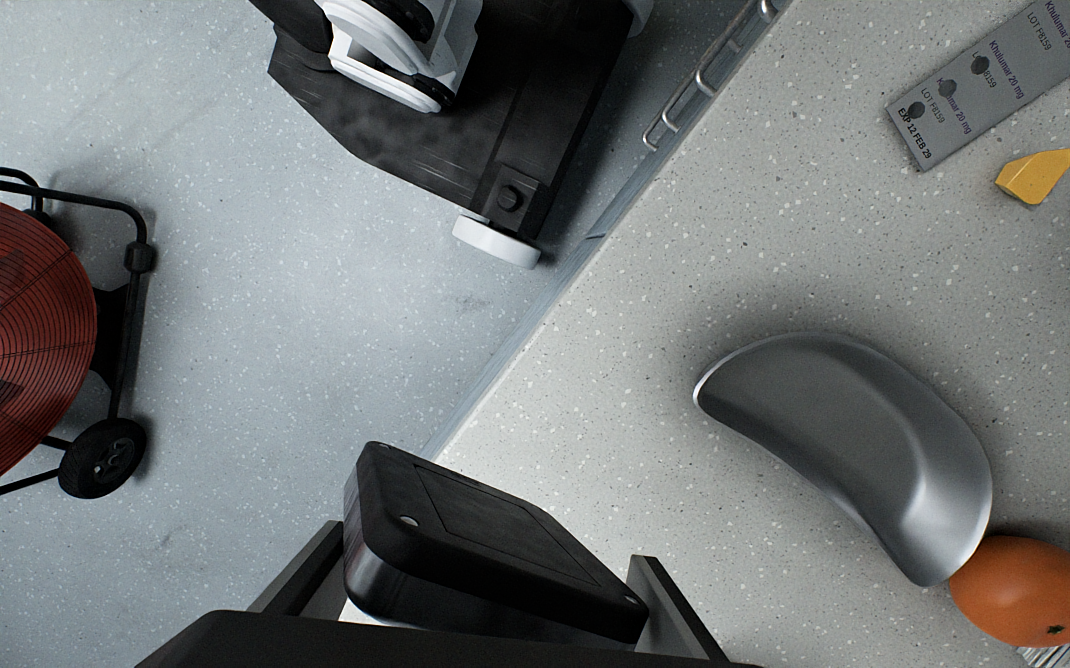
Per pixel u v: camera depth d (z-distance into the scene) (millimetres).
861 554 351
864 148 296
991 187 297
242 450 1369
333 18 533
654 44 1094
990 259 305
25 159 1238
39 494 1439
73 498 1435
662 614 117
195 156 1209
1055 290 307
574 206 1177
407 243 1220
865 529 306
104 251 1274
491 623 105
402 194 1196
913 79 288
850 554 352
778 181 303
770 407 330
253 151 1198
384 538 100
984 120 285
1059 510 335
